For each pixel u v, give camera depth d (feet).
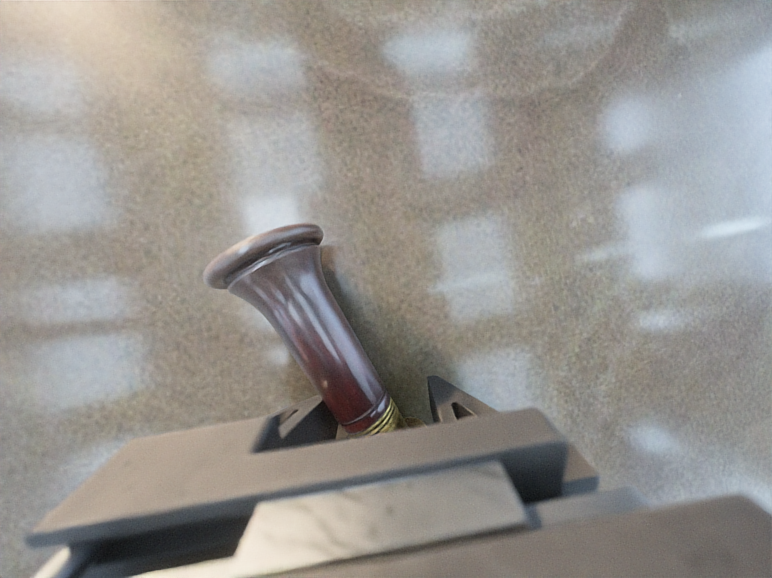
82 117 0.308
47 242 0.302
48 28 0.304
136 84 0.316
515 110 0.378
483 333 0.368
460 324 0.364
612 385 0.393
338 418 0.263
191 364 0.320
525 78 0.381
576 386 0.386
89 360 0.306
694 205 0.416
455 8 0.368
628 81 0.403
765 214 0.433
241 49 0.331
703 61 0.421
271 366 0.332
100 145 0.310
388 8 0.356
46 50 0.304
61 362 0.302
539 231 0.381
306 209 0.339
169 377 0.317
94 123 0.309
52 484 0.300
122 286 0.311
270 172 0.334
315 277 0.258
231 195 0.328
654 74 0.409
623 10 0.403
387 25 0.356
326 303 0.259
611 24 0.400
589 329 0.390
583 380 0.387
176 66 0.321
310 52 0.342
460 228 0.366
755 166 0.432
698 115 0.419
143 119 0.316
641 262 0.402
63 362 0.303
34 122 0.302
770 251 0.434
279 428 0.201
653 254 0.405
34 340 0.299
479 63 0.372
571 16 0.392
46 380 0.300
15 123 0.299
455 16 0.368
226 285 0.255
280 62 0.337
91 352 0.306
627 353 0.397
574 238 0.388
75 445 0.303
